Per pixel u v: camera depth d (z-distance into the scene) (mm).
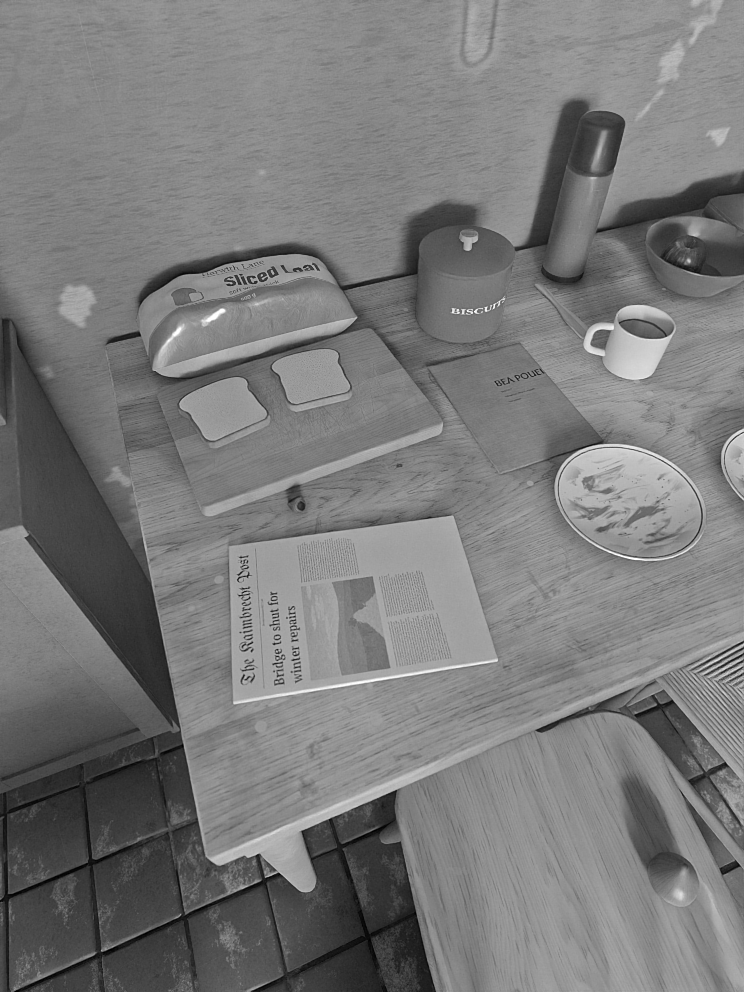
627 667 681
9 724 1067
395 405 906
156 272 991
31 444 895
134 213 913
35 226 877
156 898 1188
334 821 1271
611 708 1162
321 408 902
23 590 815
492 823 859
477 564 763
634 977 756
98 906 1181
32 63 745
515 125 1033
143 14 750
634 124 1117
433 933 784
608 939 779
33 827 1263
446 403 940
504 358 999
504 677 674
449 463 865
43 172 832
